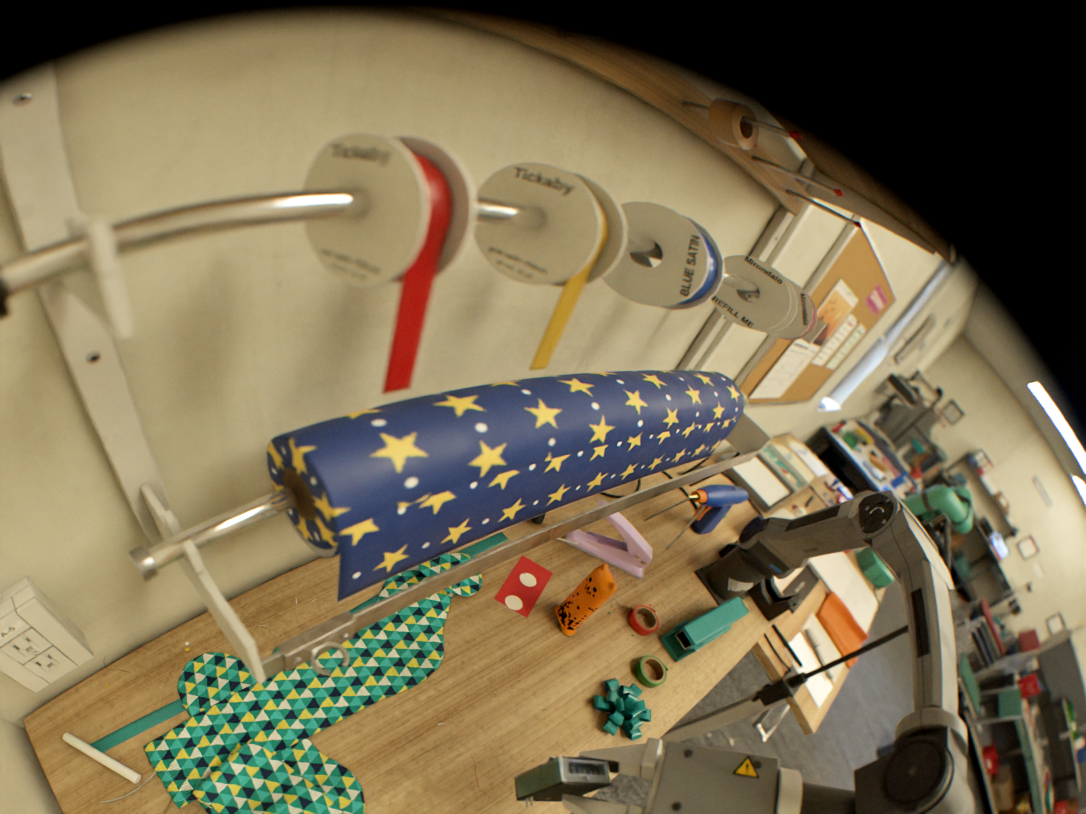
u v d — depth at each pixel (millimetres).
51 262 65
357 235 106
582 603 470
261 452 342
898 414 1473
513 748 484
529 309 287
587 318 316
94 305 96
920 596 168
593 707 505
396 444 251
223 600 265
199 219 74
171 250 138
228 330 213
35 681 383
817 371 607
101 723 458
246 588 529
